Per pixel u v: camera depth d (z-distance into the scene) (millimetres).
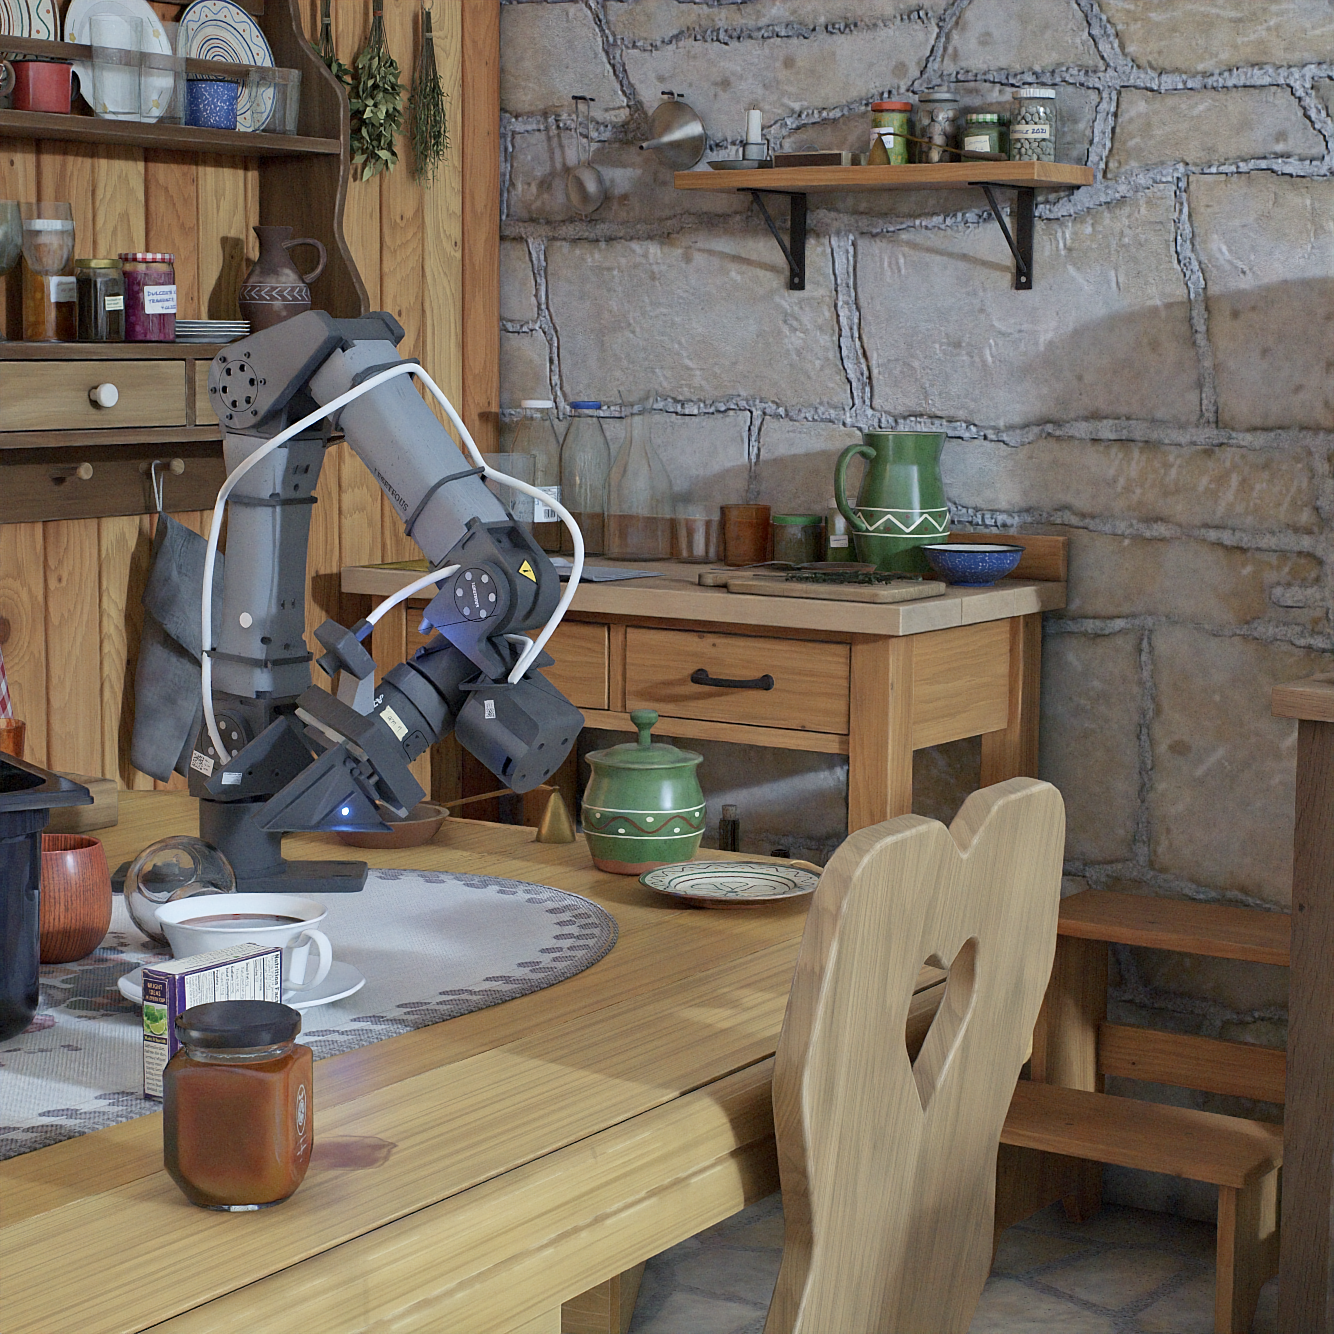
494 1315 1345
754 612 3474
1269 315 3537
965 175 3573
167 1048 1489
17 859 1593
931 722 3536
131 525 3624
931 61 3779
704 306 4024
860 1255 1602
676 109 3975
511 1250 1349
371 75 3898
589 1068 1580
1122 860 3728
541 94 4153
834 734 3470
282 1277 1228
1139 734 3698
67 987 1758
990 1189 1766
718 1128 1514
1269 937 3422
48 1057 1589
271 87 3727
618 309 4110
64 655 3542
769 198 3944
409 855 2217
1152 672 3677
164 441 3405
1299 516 3541
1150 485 3652
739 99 3957
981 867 1639
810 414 3941
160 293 3407
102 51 3418
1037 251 3713
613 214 4100
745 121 3955
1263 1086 3565
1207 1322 3325
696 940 1915
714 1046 1631
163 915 1698
